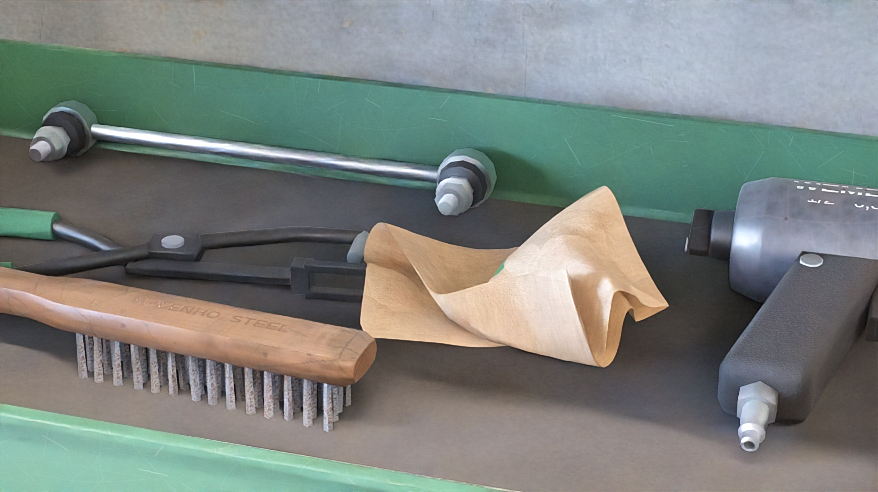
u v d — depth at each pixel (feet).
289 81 3.106
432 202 3.046
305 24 3.269
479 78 3.211
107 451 1.973
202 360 2.449
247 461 1.901
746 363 2.306
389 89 3.054
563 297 2.454
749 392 2.286
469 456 2.261
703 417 2.363
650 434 2.319
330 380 2.269
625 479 2.215
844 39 2.976
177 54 3.380
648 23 3.067
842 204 2.565
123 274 2.757
